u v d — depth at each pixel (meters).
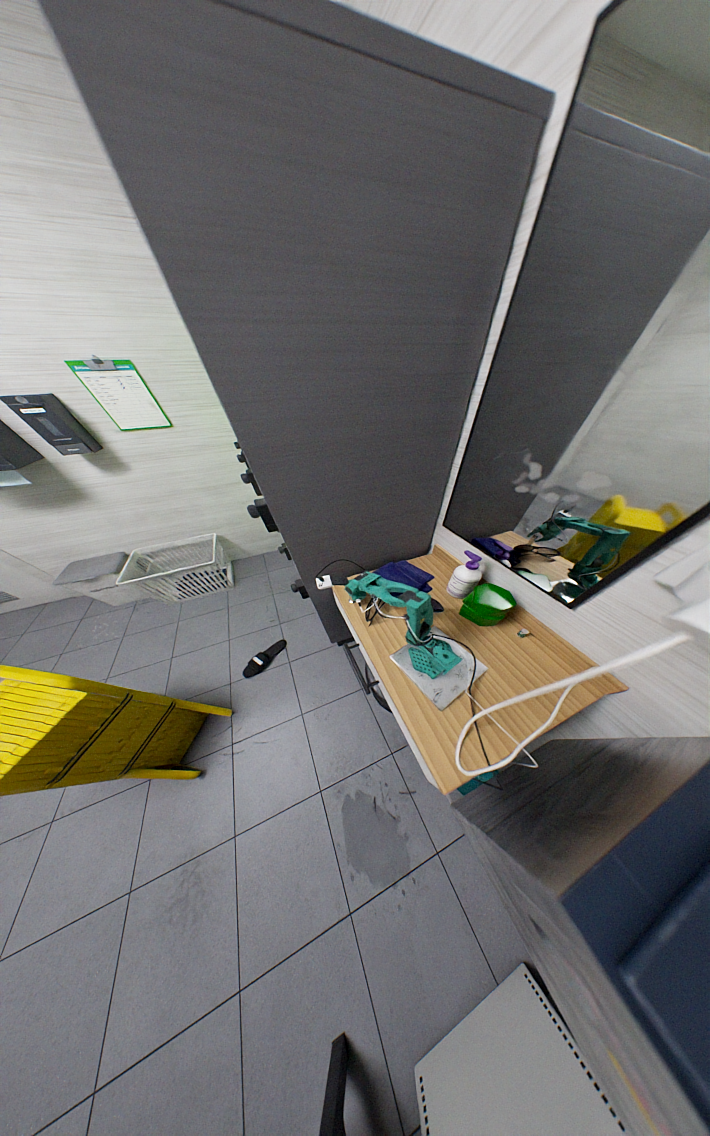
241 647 1.390
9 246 0.770
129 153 0.219
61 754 0.607
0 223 0.740
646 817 0.290
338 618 1.093
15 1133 0.499
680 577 0.321
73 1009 0.596
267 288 0.307
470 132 0.277
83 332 0.941
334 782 0.915
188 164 0.232
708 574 0.252
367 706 1.121
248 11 0.196
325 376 0.399
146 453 1.296
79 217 0.777
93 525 1.459
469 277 0.373
